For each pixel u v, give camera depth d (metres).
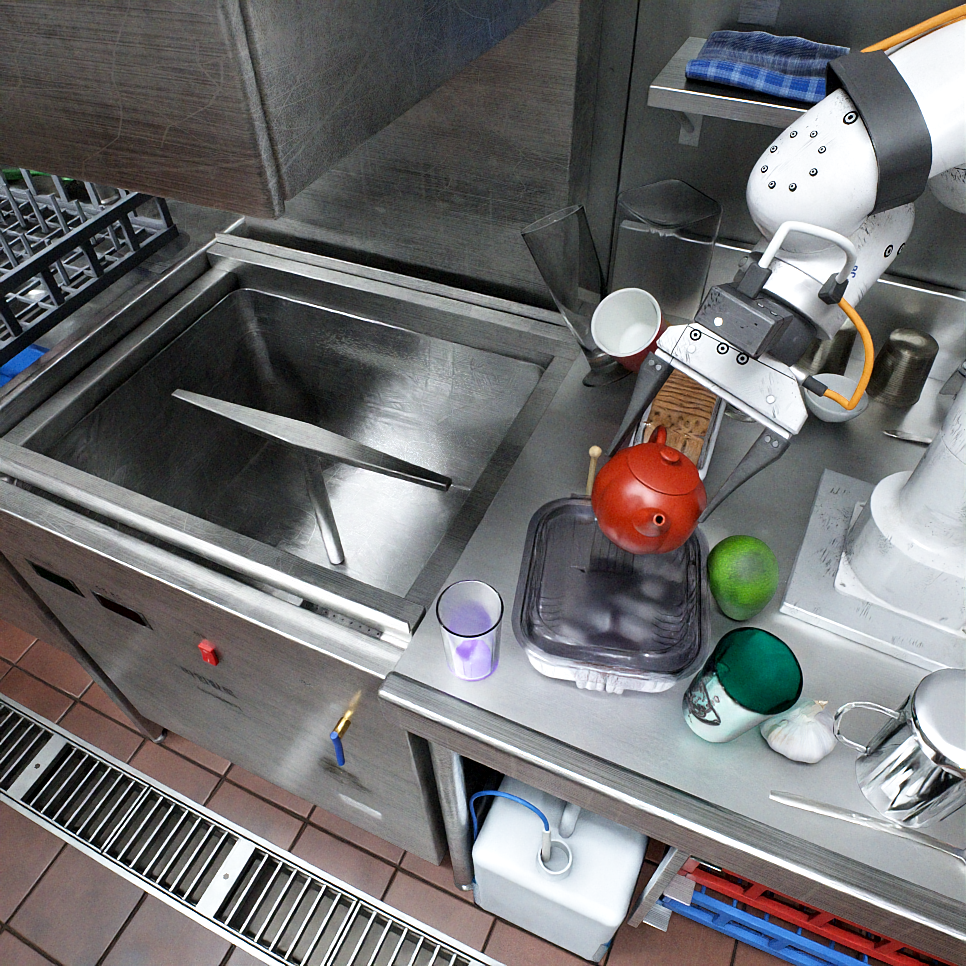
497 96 0.851
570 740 0.625
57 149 0.365
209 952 1.246
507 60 0.816
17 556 0.963
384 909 1.289
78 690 1.584
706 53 0.730
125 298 1.090
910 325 0.896
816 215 0.408
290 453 1.403
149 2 0.282
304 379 1.313
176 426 1.176
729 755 0.613
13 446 0.880
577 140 0.869
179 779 1.451
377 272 1.093
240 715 1.040
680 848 0.597
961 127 0.360
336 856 1.353
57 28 0.310
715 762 0.609
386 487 1.340
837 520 0.759
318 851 1.359
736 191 0.895
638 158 0.919
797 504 0.796
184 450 1.211
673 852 0.804
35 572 0.980
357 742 0.885
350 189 1.035
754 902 0.881
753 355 0.401
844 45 0.740
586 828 1.067
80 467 1.019
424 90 0.423
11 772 1.467
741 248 0.924
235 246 1.242
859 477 0.821
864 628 0.673
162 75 0.305
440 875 1.327
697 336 0.496
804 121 0.411
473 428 1.212
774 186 0.415
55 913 1.286
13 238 1.240
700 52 0.737
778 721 0.595
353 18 0.343
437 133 0.917
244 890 1.314
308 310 1.179
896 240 0.447
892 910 0.520
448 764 0.848
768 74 0.659
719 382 0.491
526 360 1.066
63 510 0.849
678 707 0.643
